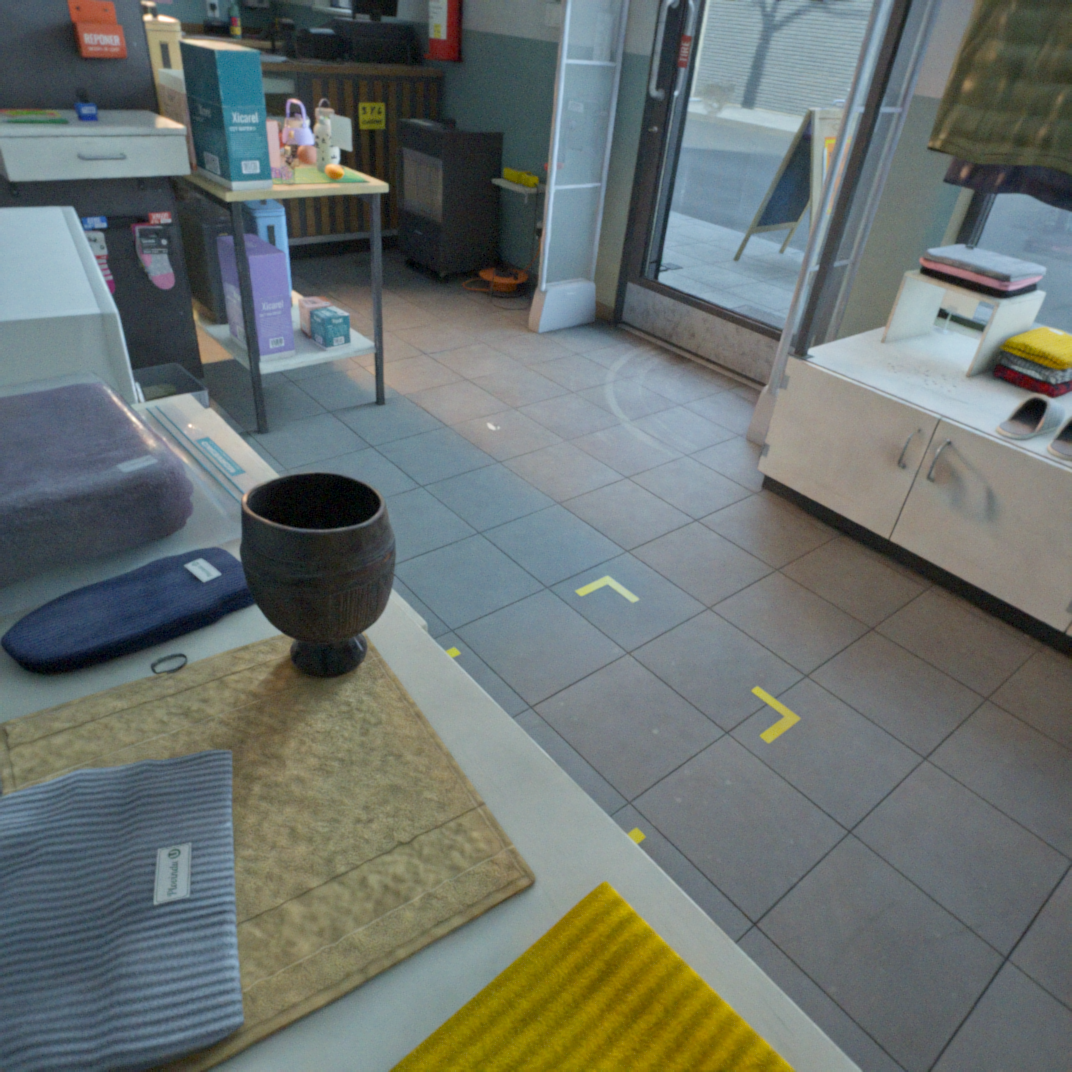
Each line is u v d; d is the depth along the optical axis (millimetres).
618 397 3068
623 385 3172
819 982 1238
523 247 4145
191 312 2582
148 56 2170
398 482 2388
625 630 1906
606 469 2573
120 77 2151
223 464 945
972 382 2215
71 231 1651
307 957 481
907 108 2409
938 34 2376
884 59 1844
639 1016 443
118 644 665
